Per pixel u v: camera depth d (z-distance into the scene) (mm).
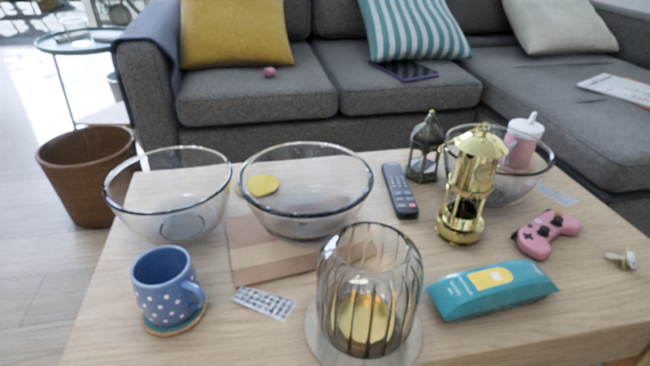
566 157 1123
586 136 1084
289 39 1796
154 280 579
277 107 1330
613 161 989
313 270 646
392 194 802
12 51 3079
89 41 1459
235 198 811
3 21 3916
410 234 727
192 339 540
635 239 726
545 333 557
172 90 1281
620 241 720
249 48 1439
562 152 1135
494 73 1494
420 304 595
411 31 1523
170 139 1335
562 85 1394
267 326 559
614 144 1036
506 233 734
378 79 1421
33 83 2511
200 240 704
